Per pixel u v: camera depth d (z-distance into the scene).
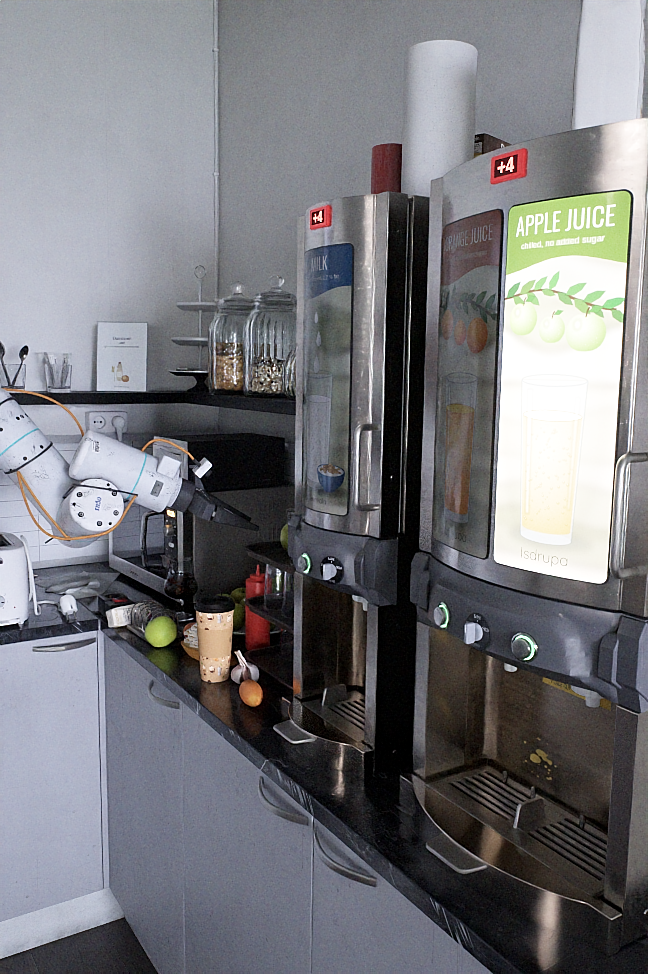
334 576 1.298
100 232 2.584
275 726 1.388
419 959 1.062
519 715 1.208
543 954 0.916
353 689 1.546
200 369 2.637
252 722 1.504
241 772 1.477
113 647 2.061
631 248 0.848
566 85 1.529
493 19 1.672
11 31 2.383
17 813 2.070
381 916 1.129
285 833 1.350
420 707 1.206
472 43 1.726
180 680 1.699
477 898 1.012
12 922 2.158
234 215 2.681
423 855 1.100
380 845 1.122
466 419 1.030
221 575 2.242
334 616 1.508
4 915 2.085
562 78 1.536
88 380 2.623
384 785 1.284
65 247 2.535
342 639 1.524
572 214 0.881
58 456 1.655
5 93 2.395
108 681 2.114
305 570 1.338
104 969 2.126
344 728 1.378
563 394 0.907
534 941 0.937
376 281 1.222
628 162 0.841
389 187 1.385
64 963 2.145
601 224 0.862
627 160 0.842
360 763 1.299
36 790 2.088
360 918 1.174
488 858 1.016
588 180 0.868
